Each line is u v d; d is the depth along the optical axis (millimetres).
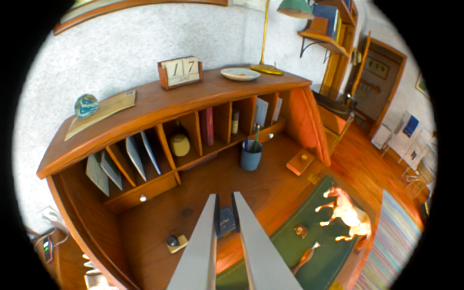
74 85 209
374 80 2053
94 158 283
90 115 198
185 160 396
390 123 1517
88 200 216
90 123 178
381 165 1478
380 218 870
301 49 622
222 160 505
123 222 314
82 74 210
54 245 240
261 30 433
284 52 579
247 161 437
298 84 382
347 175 1368
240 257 277
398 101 1194
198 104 238
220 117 421
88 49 182
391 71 1466
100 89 272
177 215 352
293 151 548
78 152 143
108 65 249
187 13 272
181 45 338
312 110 462
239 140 465
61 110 211
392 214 845
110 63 249
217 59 438
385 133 1563
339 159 1575
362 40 1211
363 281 476
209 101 247
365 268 560
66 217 125
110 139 173
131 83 325
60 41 106
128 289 158
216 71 398
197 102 234
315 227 318
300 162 461
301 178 448
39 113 153
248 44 455
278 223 339
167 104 213
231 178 449
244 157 436
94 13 120
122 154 309
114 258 194
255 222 56
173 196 394
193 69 280
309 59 729
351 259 223
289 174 461
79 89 226
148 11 212
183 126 446
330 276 207
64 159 128
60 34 93
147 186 344
